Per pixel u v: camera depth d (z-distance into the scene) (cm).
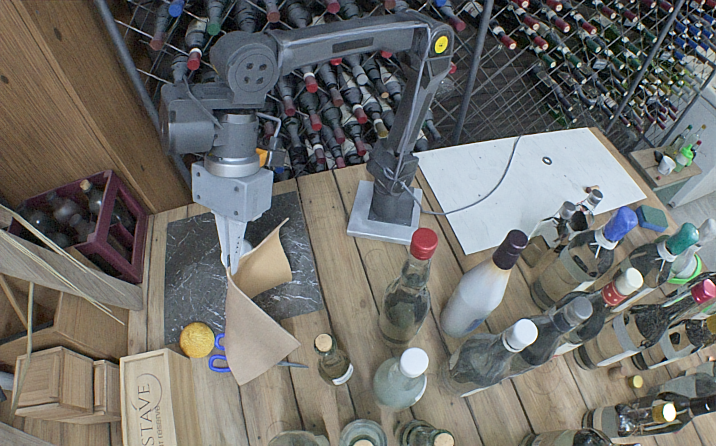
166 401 45.3
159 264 69.7
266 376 57.2
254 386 56.0
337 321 63.6
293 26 75.9
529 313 64.3
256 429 51.6
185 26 82.0
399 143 58.8
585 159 90.8
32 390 36.3
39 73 42.4
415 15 41.3
